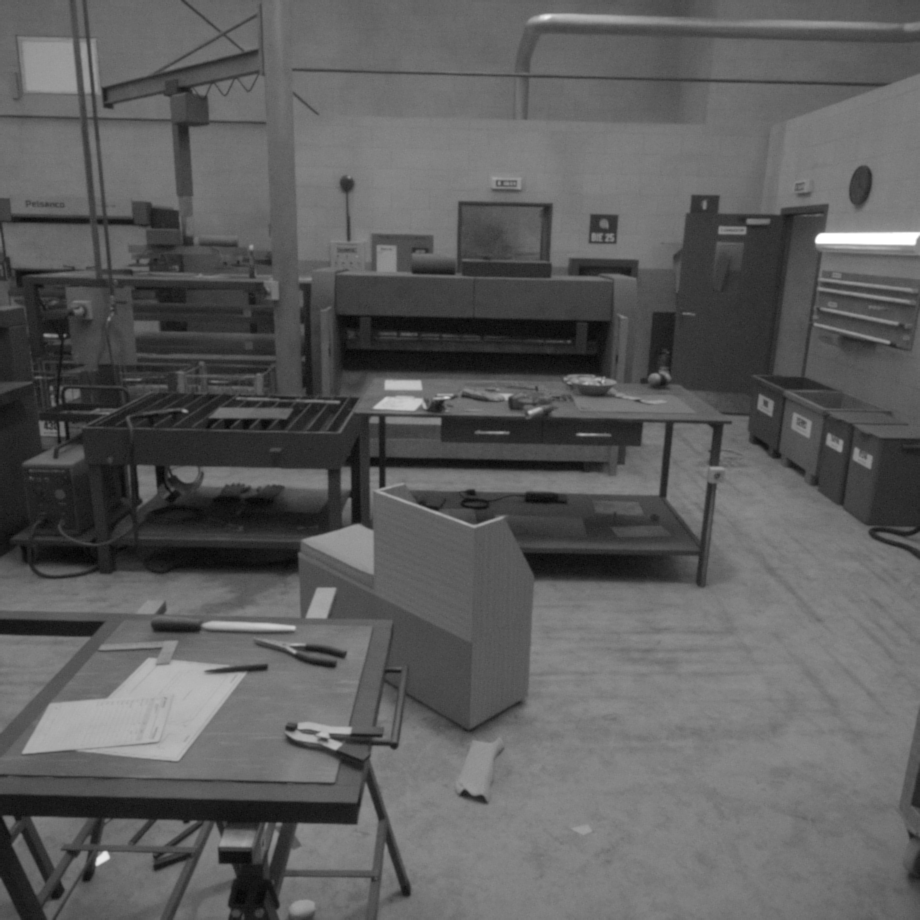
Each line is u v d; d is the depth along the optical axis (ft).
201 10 38.168
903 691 10.759
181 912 6.999
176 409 13.928
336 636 5.570
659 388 15.666
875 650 11.834
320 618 5.854
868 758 9.333
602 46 38.643
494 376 22.037
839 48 33.642
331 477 13.328
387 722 9.798
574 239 28.148
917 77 18.449
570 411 13.376
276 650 5.364
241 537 13.790
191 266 41.409
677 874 7.553
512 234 41.019
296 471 20.003
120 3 38.077
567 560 14.872
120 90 23.276
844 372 21.623
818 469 19.556
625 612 12.849
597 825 8.160
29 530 14.253
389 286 20.334
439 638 9.627
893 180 19.379
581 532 14.418
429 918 6.999
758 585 13.986
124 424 13.426
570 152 27.363
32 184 40.291
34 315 20.992
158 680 4.968
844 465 18.128
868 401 20.330
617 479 19.988
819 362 23.130
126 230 36.730
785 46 33.615
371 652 5.394
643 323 28.956
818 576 14.428
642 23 24.857
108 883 7.290
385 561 10.117
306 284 20.794
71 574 13.619
